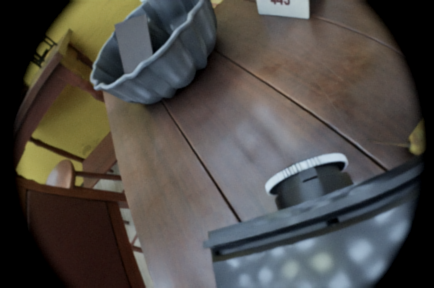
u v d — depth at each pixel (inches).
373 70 7.13
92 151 52.32
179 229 8.43
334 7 9.50
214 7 15.69
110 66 14.05
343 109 7.17
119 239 19.73
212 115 10.36
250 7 13.19
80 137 52.86
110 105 17.16
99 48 41.26
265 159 7.90
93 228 18.13
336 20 9.07
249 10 13.06
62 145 51.00
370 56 7.41
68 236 15.34
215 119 10.14
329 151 6.83
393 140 5.86
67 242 14.81
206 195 8.51
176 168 10.01
